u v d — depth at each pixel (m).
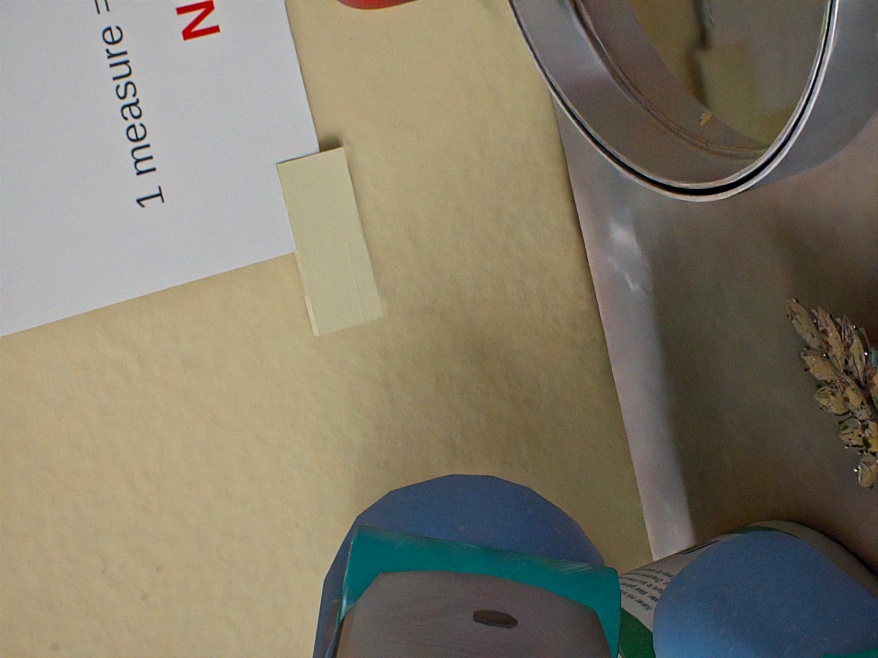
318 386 0.462
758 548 0.147
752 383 0.427
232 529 0.454
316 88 0.457
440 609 0.086
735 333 0.427
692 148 0.412
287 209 0.451
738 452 0.441
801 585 0.143
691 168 0.402
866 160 0.363
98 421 0.439
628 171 0.412
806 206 0.387
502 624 0.084
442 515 0.104
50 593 0.436
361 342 0.466
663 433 0.473
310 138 0.452
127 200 0.434
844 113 0.350
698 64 0.400
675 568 0.409
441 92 0.471
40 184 0.425
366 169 0.463
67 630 0.438
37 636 0.435
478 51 0.474
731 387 0.436
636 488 0.502
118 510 0.442
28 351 0.430
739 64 0.386
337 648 0.087
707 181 0.384
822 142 0.358
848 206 0.373
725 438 0.445
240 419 0.454
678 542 0.482
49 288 0.428
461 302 0.477
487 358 0.481
